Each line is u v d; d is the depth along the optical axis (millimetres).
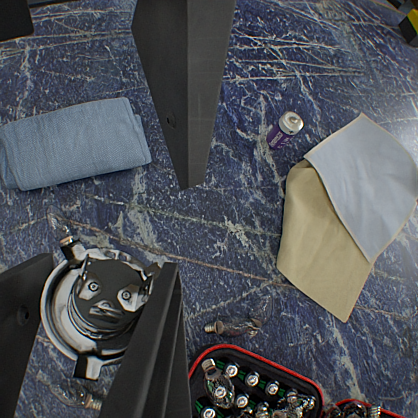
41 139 262
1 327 64
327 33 450
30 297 79
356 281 316
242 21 409
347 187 336
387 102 429
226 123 342
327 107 389
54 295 92
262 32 410
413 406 286
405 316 319
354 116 397
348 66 433
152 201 295
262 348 274
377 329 306
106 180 291
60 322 89
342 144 363
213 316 274
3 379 63
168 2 68
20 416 209
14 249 252
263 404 208
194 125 86
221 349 229
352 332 298
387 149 367
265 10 432
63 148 264
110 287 81
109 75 329
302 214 317
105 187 289
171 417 68
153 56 92
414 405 287
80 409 224
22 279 75
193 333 265
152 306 61
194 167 98
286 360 275
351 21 486
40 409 215
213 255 292
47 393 221
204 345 264
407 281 334
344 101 402
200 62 73
